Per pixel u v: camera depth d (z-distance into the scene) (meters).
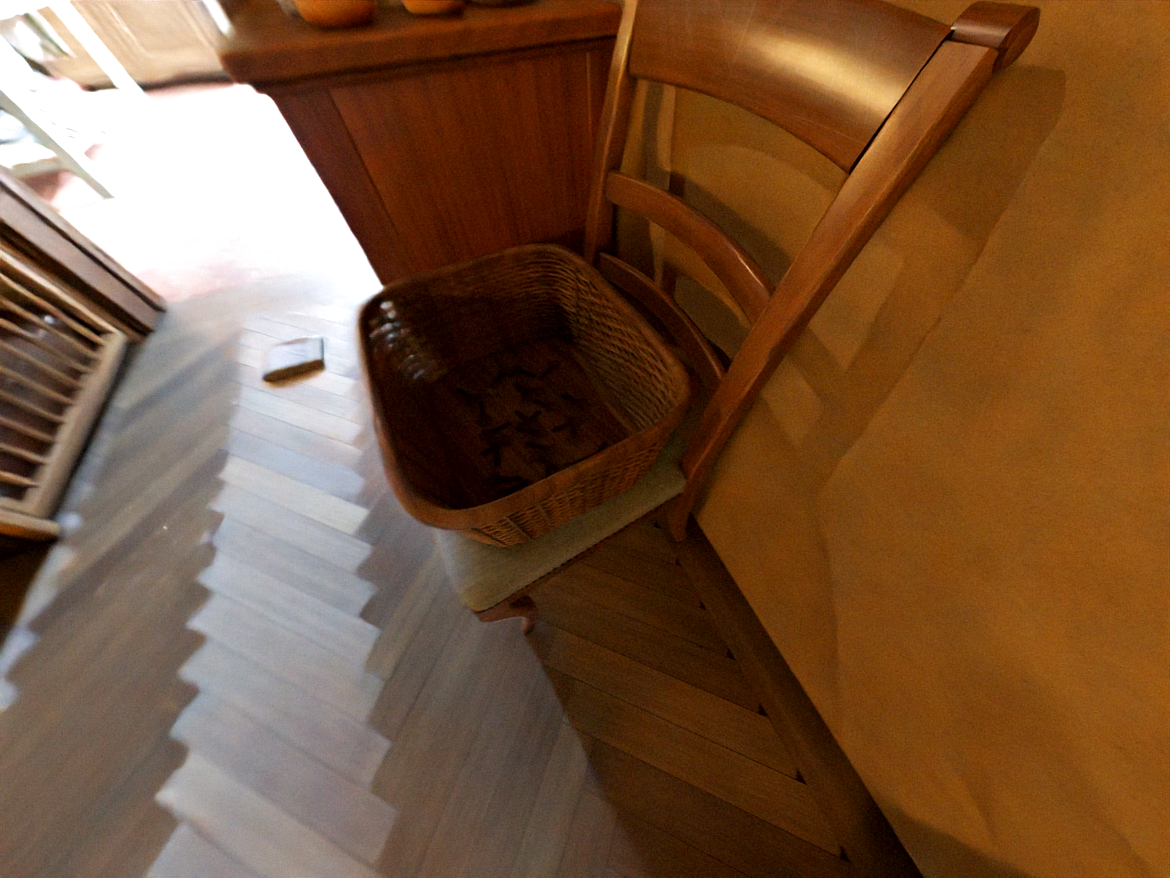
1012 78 0.219
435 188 0.570
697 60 0.370
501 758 0.707
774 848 0.630
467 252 0.665
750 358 0.365
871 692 0.556
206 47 3.446
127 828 0.665
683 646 0.805
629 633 0.822
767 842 0.635
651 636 0.818
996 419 0.288
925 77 0.216
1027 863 0.412
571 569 0.905
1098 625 0.277
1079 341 0.233
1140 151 0.190
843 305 0.370
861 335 0.365
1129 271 0.206
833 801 0.661
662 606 0.852
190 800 0.684
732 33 0.336
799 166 0.360
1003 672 0.357
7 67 3.046
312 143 0.475
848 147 0.261
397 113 0.489
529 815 0.661
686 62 0.379
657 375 0.464
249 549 0.955
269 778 0.699
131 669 0.807
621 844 0.638
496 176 0.593
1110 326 0.220
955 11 0.230
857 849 0.627
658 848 0.634
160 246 1.871
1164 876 0.297
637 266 0.749
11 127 2.174
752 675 0.772
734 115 0.406
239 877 0.627
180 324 1.500
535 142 0.580
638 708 0.745
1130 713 0.278
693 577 0.887
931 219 0.280
